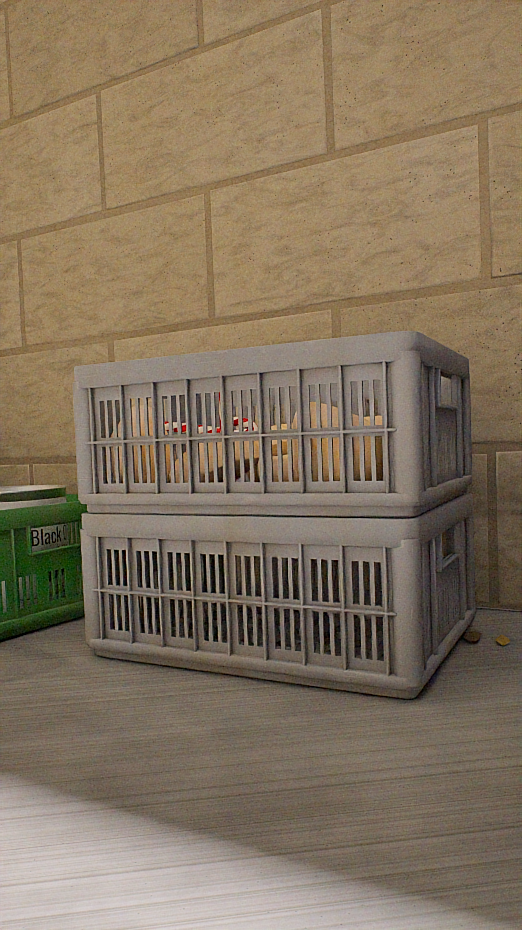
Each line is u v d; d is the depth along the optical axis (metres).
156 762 0.537
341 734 0.575
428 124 0.966
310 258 1.066
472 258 0.948
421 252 0.982
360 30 1.005
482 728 0.576
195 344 1.180
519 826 0.431
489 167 0.931
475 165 0.939
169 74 1.172
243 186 1.115
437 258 0.971
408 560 0.623
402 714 0.612
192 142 1.158
